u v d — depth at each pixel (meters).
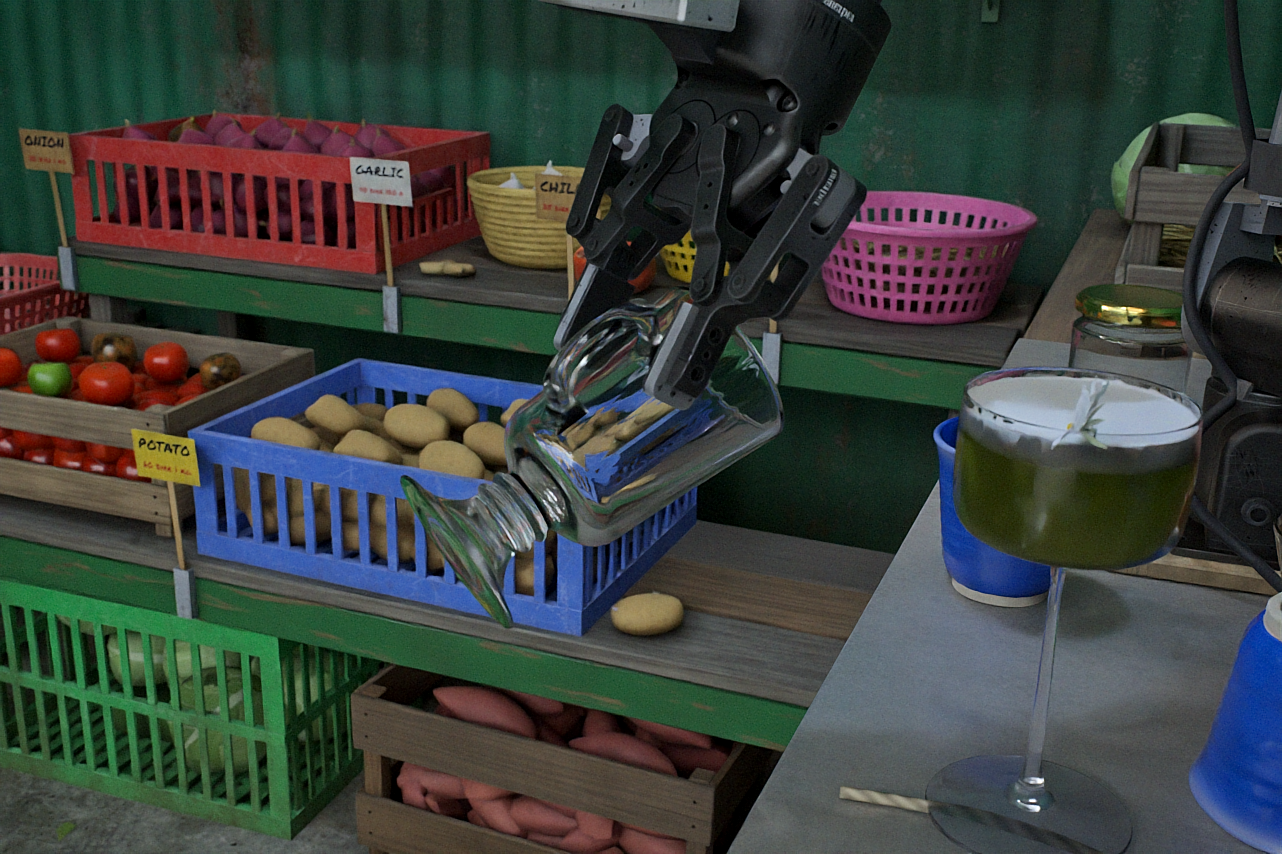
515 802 1.714
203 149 2.004
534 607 1.551
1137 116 1.899
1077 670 0.659
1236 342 0.761
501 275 1.975
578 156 2.219
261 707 1.919
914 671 0.654
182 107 2.468
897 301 1.773
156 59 2.467
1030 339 1.240
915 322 1.759
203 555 1.717
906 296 1.738
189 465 1.635
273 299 2.026
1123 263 1.257
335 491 1.615
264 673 1.762
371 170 1.873
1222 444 0.752
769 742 1.476
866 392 1.735
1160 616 0.716
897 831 0.533
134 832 1.839
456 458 1.611
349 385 1.958
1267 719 0.523
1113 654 0.675
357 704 1.724
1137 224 1.234
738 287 0.500
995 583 0.711
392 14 2.272
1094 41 1.893
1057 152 1.956
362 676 1.956
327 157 1.936
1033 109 1.949
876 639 0.684
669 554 1.757
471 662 1.591
